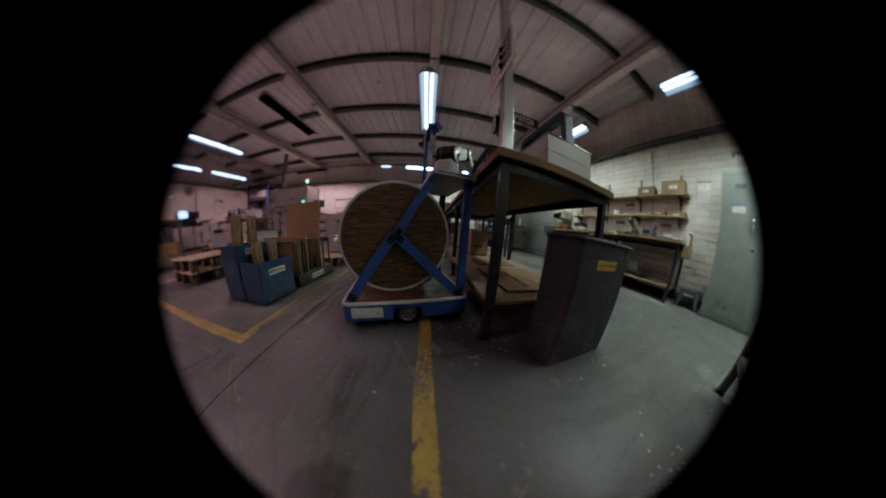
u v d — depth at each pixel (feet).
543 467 0.650
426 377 1.628
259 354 1.122
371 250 2.308
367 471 0.561
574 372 1.659
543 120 9.002
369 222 2.195
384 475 0.568
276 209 12.750
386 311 2.438
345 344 1.892
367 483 0.476
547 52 3.671
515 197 3.809
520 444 0.883
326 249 9.708
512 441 0.919
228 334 1.064
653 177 4.853
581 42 2.451
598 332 1.933
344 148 14.930
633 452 0.482
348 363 1.584
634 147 5.185
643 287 6.016
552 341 1.751
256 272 1.941
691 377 0.828
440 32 2.915
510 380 1.643
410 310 2.703
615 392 1.190
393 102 8.605
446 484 0.577
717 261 1.900
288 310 2.251
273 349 1.310
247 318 1.575
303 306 2.535
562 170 1.893
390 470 0.616
